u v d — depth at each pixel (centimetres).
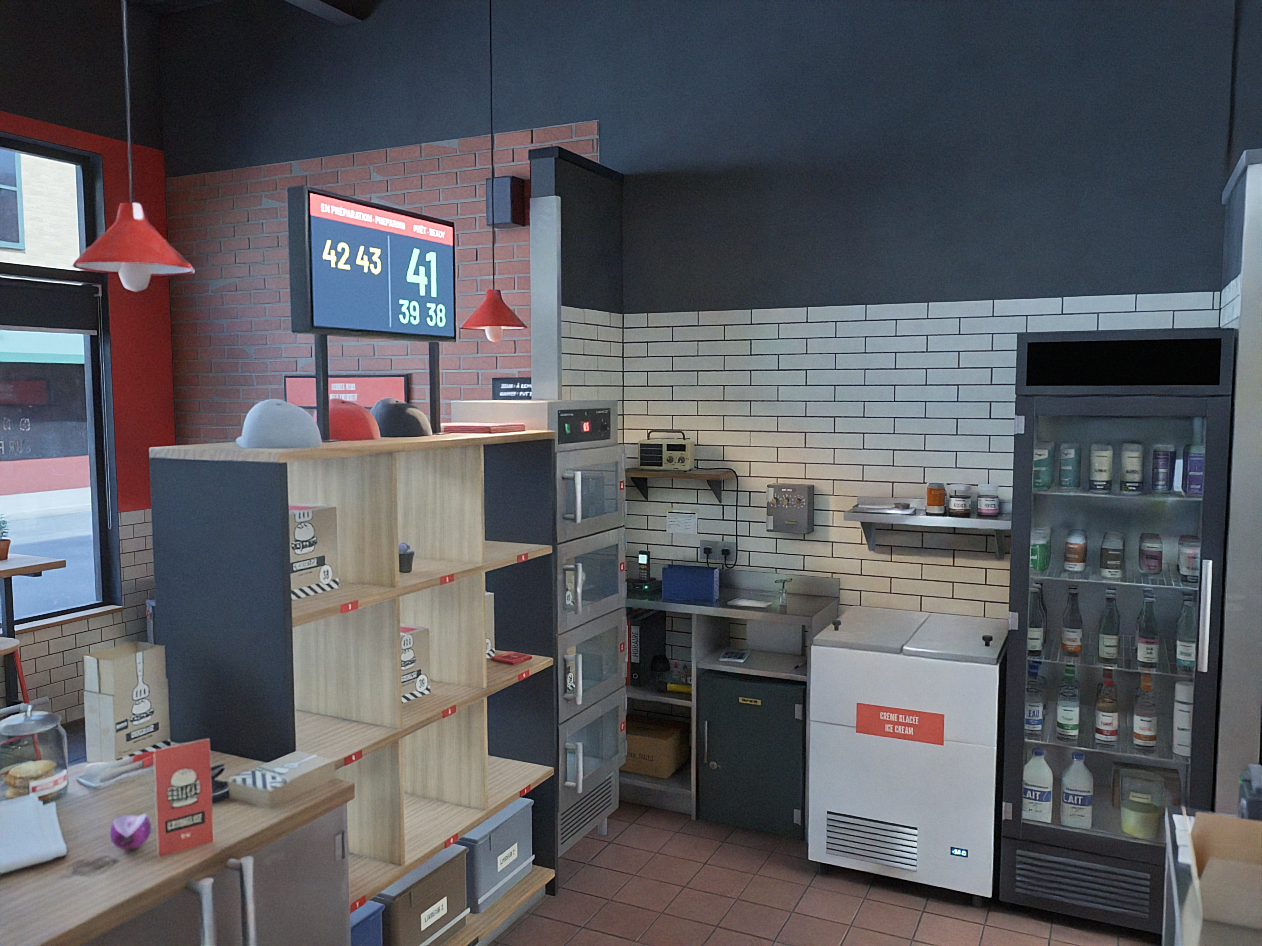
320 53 522.7
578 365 421.5
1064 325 376.7
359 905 259.9
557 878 354.7
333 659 282.4
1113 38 362.4
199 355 578.0
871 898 352.4
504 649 355.2
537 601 347.6
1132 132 362.0
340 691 282.2
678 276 443.6
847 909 344.9
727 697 405.2
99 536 559.5
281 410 247.6
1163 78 356.5
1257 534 294.5
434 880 299.2
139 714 238.1
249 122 547.8
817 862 379.3
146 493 575.1
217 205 562.5
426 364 507.9
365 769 280.3
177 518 246.4
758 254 426.8
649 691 427.4
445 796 320.4
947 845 345.5
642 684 435.5
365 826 281.9
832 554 423.0
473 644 311.0
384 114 507.7
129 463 564.5
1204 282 355.8
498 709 358.3
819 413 420.5
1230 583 298.4
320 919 217.5
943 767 344.0
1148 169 360.7
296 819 208.3
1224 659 300.6
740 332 433.0
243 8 543.4
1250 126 346.7
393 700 274.0
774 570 434.6
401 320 295.6
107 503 559.3
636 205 449.8
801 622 387.1
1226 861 161.8
